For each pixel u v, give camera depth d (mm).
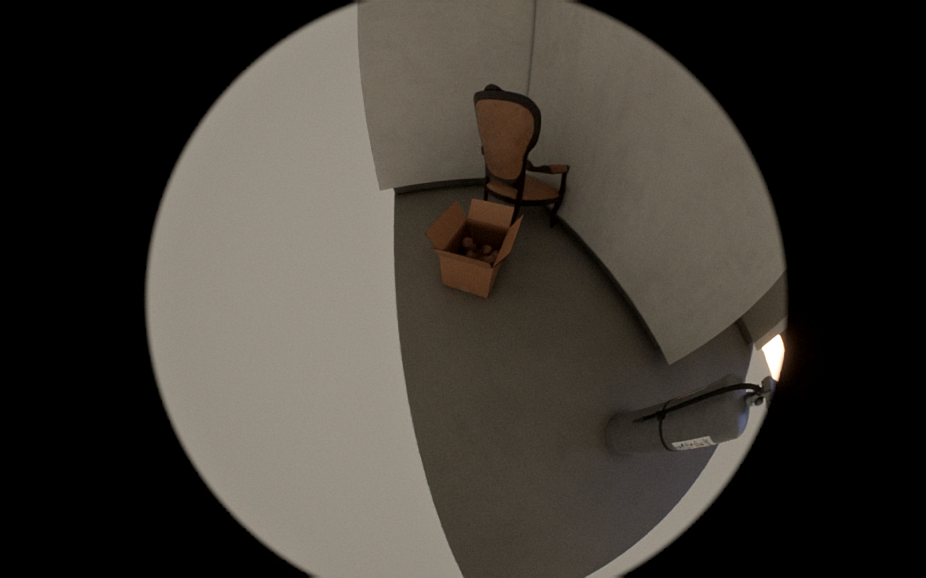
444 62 826
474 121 1328
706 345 850
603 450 598
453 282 1077
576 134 933
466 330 962
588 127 816
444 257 949
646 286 820
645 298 838
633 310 1038
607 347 904
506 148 905
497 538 398
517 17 452
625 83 408
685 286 581
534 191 1175
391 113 1104
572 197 1221
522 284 1143
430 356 879
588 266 1267
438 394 779
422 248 1312
